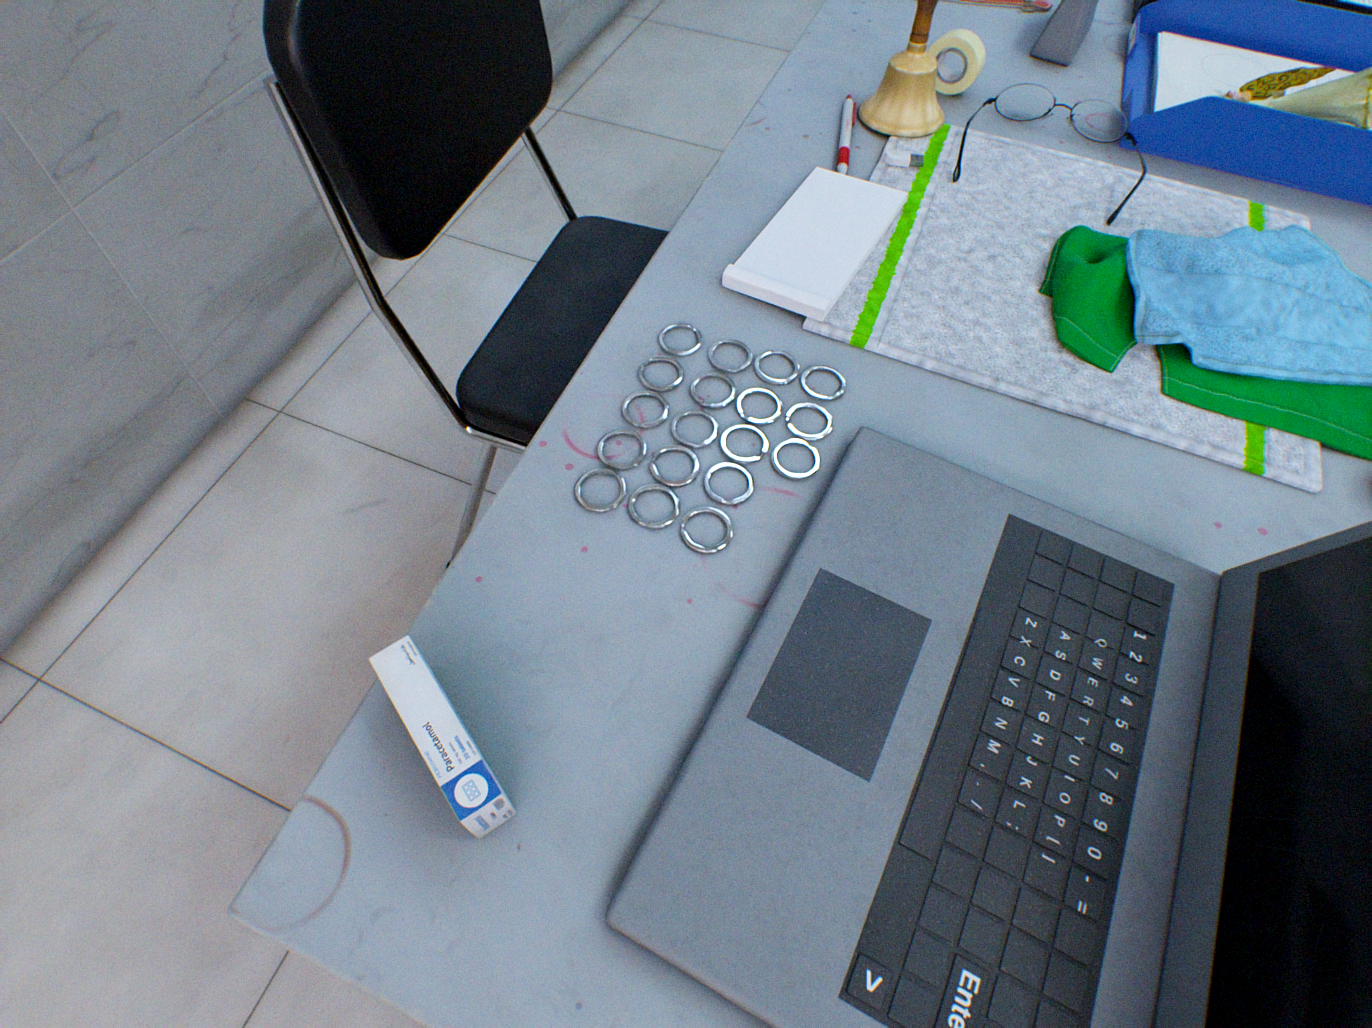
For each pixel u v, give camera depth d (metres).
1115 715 0.393
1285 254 0.594
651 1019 0.329
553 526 0.469
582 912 0.352
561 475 0.490
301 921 0.346
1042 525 0.459
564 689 0.411
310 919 0.347
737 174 0.677
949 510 0.463
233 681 1.180
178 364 1.330
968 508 0.464
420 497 1.381
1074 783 0.373
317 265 1.569
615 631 0.431
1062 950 0.332
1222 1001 0.297
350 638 1.226
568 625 0.432
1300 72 0.668
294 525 1.341
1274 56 0.799
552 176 1.077
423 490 1.389
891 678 0.403
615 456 0.499
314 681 1.184
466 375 0.934
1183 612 0.428
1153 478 0.500
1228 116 0.666
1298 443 0.515
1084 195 0.668
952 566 0.442
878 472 0.478
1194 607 0.430
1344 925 0.276
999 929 0.336
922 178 0.675
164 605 1.249
